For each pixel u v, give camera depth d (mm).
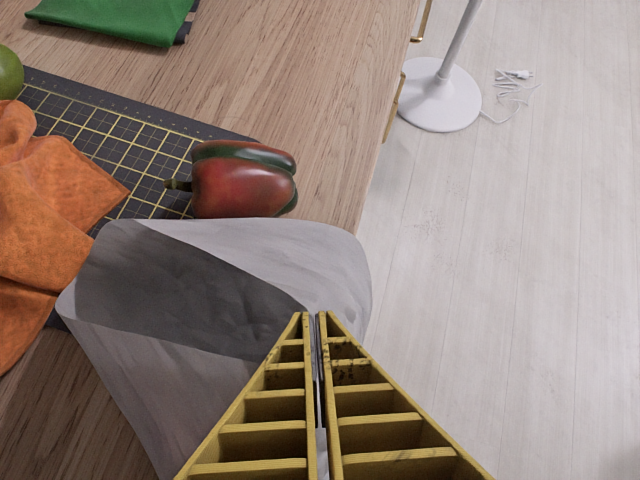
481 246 1372
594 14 1891
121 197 384
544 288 1333
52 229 339
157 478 305
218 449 93
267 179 332
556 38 1803
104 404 321
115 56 456
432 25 1765
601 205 1478
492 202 1443
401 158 1482
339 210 404
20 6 474
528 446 1142
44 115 415
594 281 1358
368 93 465
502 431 1152
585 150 1570
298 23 499
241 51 474
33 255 332
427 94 1558
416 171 1466
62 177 387
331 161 426
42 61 445
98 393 323
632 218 1468
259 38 484
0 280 326
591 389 1218
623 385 1231
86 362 332
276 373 110
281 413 104
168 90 444
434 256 1344
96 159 400
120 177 395
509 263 1357
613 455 1151
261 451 96
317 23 501
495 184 1473
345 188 415
